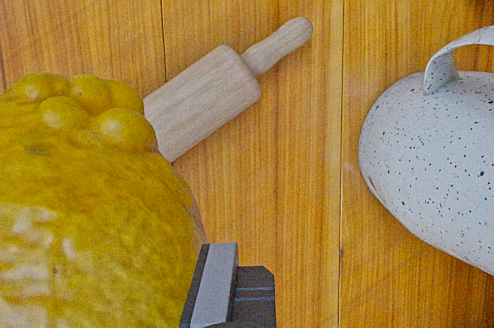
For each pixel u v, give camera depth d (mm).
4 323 105
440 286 510
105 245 115
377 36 435
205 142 423
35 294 108
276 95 427
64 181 120
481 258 338
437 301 513
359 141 448
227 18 403
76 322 107
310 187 453
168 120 370
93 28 383
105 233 116
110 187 123
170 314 118
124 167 128
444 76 385
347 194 463
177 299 121
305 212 458
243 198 441
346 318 494
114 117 134
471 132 341
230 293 100
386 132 406
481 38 307
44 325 106
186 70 383
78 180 121
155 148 149
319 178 453
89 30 383
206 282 102
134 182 127
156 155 141
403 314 508
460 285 515
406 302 505
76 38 382
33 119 130
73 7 377
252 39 412
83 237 113
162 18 393
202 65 378
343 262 479
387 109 419
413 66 448
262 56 386
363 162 442
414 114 385
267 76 421
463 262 509
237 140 428
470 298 522
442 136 357
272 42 388
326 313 487
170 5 392
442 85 388
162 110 371
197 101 371
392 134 397
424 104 384
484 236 323
